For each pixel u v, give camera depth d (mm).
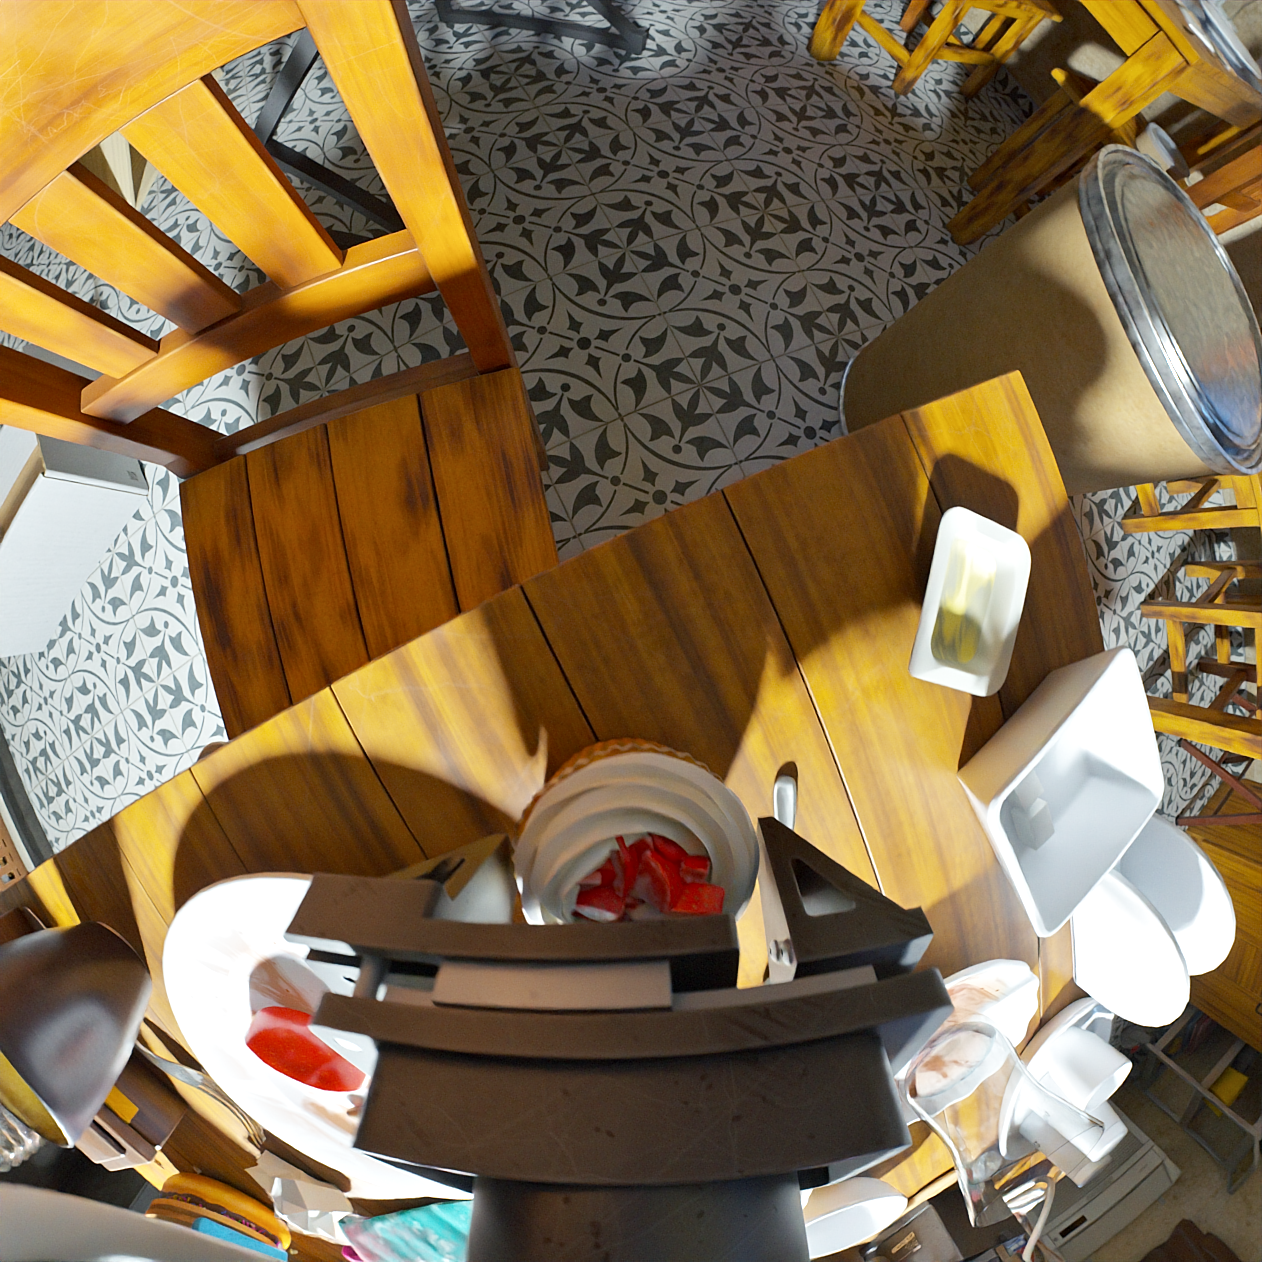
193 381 289
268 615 428
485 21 721
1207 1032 997
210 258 750
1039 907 152
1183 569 1059
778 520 155
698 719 158
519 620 150
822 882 111
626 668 155
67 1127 56
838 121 856
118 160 543
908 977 62
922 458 159
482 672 151
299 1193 139
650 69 804
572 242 840
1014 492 163
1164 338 286
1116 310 308
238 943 135
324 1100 151
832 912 100
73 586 749
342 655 439
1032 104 815
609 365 870
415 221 223
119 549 791
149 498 792
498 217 819
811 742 162
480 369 424
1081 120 426
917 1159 200
